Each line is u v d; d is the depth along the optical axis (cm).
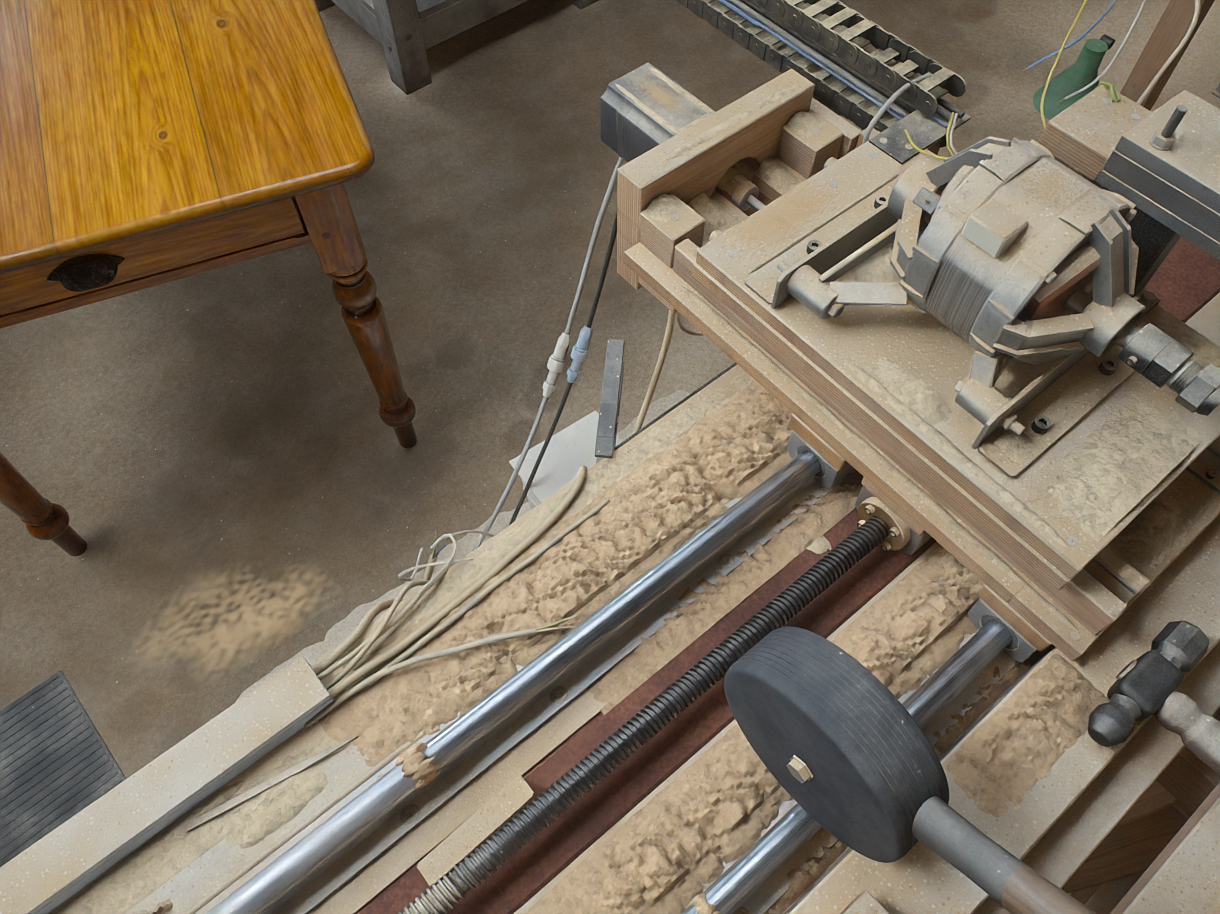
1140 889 70.7
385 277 213.1
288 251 217.3
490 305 208.8
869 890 66.9
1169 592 78.9
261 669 165.0
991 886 55.4
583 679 81.5
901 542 85.2
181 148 123.9
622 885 72.1
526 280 212.7
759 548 88.0
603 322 206.3
